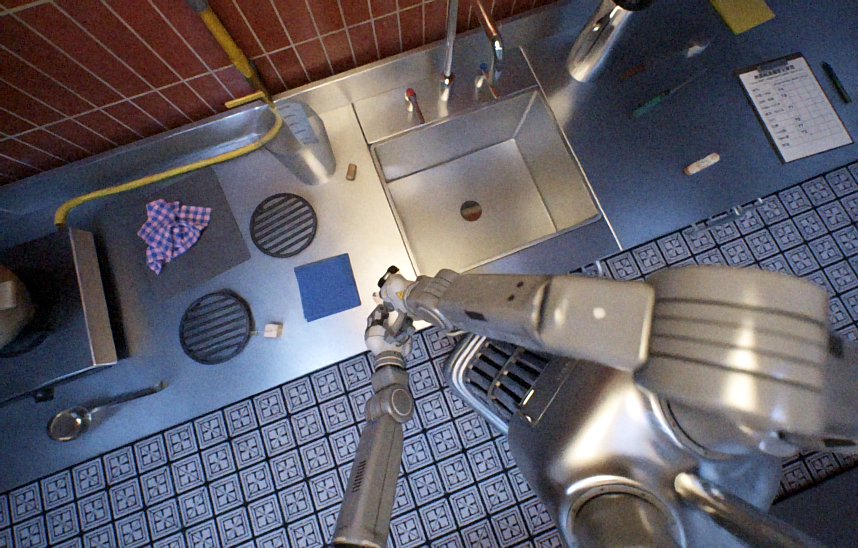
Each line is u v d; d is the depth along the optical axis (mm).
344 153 921
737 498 428
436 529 1510
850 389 239
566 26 973
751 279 192
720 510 426
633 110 941
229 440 1583
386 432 530
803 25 990
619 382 546
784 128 924
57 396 807
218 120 832
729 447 451
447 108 945
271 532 1511
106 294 852
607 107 943
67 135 763
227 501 1535
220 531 1512
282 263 865
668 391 205
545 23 930
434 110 944
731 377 185
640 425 519
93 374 816
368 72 863
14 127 701
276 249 872
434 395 1616
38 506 1535
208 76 753
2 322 657
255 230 863
